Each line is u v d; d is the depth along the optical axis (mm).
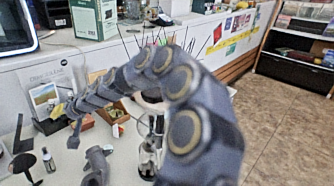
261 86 2940
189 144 166
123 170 708
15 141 711
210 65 2121
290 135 2068
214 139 164
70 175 679
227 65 2454
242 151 190
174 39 1393
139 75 305
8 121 843
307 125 2228
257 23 2734
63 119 849
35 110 836
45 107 825
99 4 980
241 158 185
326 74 2687
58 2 1210
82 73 1015
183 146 168
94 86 408
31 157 579
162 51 255
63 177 671
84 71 1019
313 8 2767
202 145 159
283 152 1861
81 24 1027
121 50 1145
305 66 2779
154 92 527
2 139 796
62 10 1244
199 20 1635
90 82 911
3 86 782
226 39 2170
